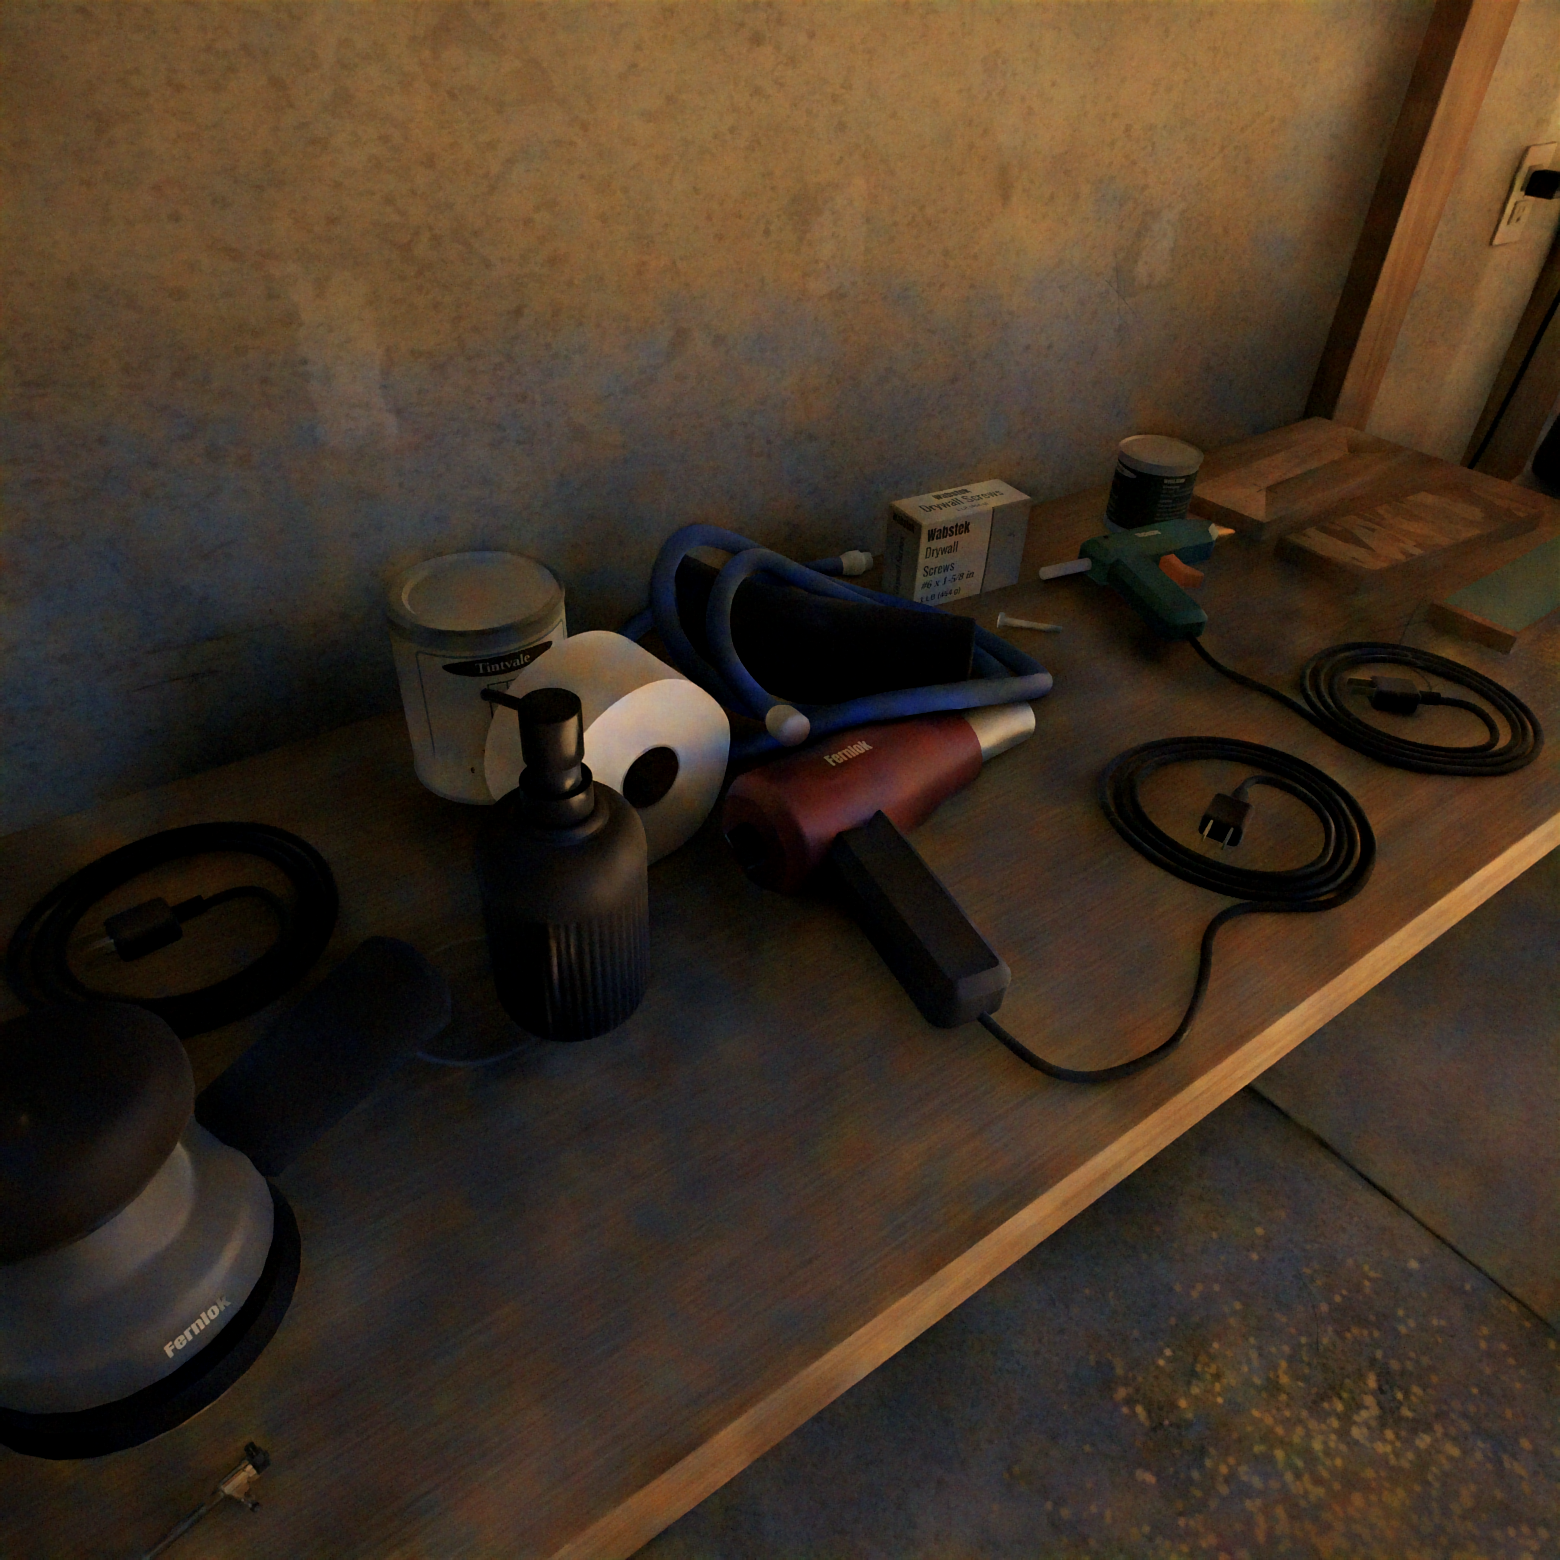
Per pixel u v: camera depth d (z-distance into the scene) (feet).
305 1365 1.453
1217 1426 2.240
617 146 2.420
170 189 1.996
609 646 2.076
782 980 1.998
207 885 2.141
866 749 2.141
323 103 2.065
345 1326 1.494
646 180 2.496
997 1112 1.792
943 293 3.167
